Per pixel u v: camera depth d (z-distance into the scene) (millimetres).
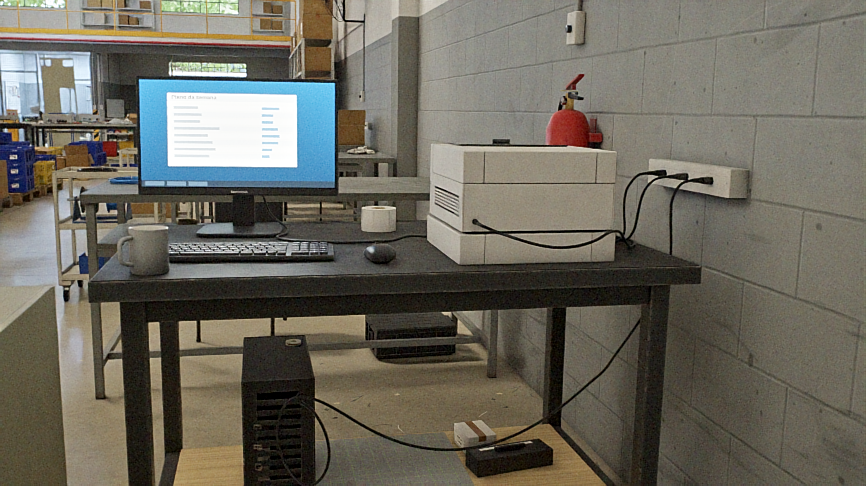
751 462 1967
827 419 1698
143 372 1706
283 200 3341
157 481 2605
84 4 24838
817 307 1724
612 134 2708
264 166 2213
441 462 2324
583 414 2994
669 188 2339
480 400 3396
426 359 3945
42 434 1252
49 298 1312
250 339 2220
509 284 1797
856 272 1608
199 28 25667
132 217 5293
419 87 5880
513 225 1856
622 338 2661
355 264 1829
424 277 1753
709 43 2117
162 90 2165
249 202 2304
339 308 1785
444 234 1977
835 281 1668
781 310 1844
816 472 1734
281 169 2219
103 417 3131
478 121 4338
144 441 1730
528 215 1860
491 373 3681
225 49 22208
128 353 1693
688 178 2140
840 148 1646
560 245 1884
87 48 21455
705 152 2147
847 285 1634
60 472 1359
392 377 3670
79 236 7450
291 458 1935
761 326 1919
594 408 2894
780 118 1835
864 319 1589
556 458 2366
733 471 2043
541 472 2272
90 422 3079
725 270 2065
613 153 1880
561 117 2784
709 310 2142
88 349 4002
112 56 24134
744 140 1973
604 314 2797
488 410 3284
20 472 1133
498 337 4045
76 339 4169
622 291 1926
